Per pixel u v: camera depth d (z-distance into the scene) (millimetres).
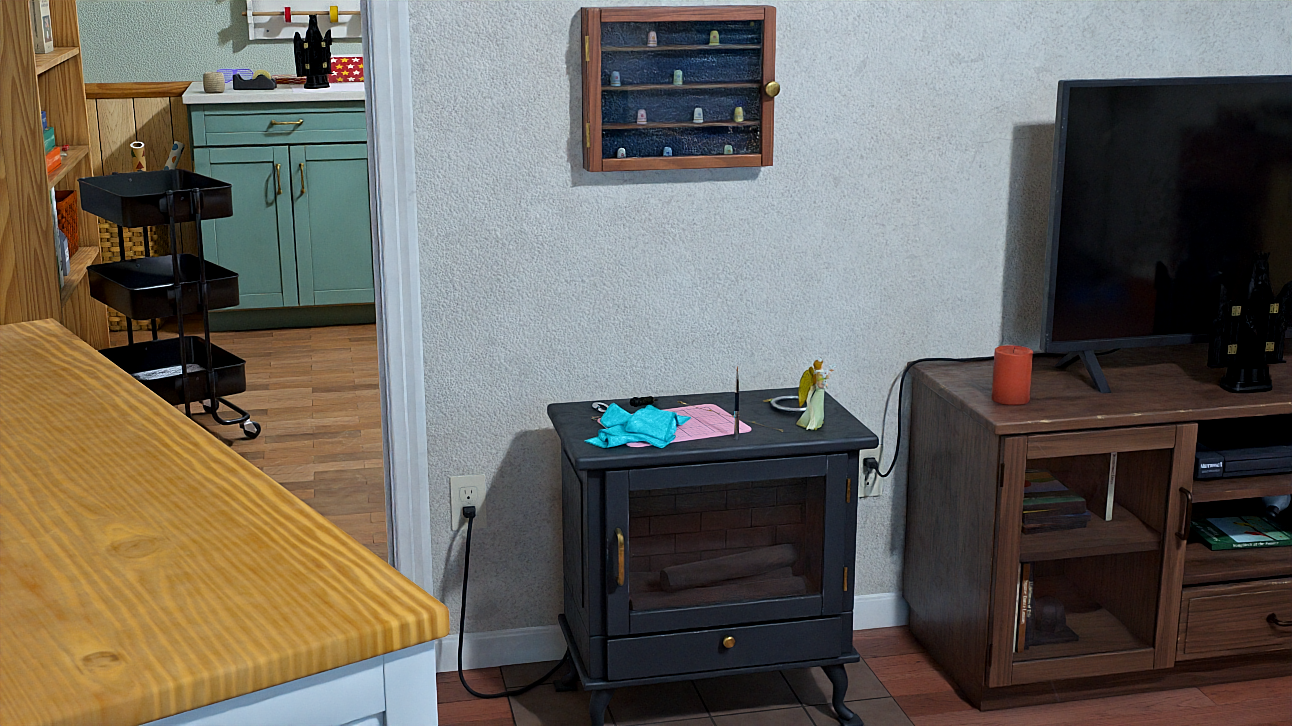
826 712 2929
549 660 3145
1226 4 3103
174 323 5891
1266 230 2993
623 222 2948
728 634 2755
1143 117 2872
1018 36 3024
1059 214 2887
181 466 1621
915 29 2974
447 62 2796
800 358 3103
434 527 3027
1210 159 2925
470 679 3068
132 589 1316
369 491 4107
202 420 4711
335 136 5600
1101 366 3098
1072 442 2775
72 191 5010
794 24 2919
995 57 3025
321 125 5585
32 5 4615
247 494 1540
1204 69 3130
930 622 3133
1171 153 2904
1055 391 2928
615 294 2982
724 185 2972
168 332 5757
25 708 1113
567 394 3015
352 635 1234
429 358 2935
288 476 4222
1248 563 3004
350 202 5681
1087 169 2875
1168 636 2933
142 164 5539
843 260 3068
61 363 2013
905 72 2992
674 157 2866
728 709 2941
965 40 3002
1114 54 3078
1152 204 2924
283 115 5547
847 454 2711
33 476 1592
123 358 4617
